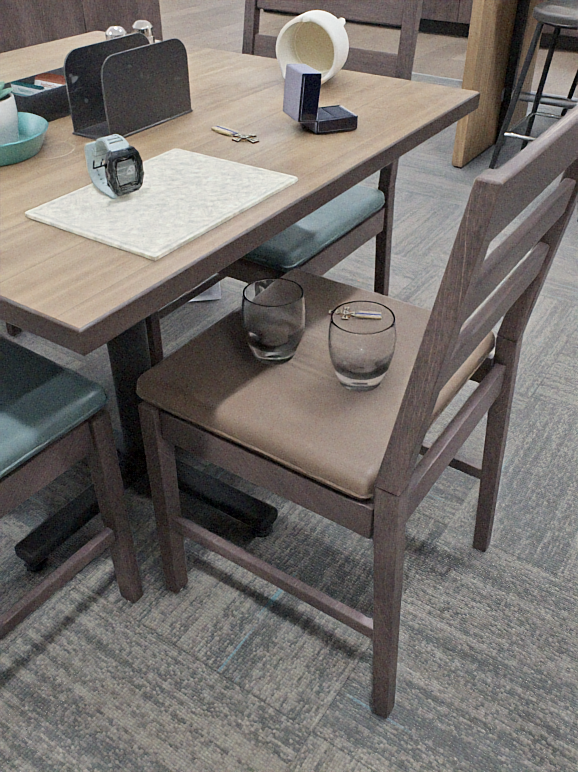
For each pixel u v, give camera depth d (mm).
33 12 2900
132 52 982
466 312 733
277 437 937
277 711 1130
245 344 1108
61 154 968
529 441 1642
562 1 2460
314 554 1381
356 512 914
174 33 5193
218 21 5548
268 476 981
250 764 1064
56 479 1543
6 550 1387
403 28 1467
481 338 879
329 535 1419
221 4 6144
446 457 1013
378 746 1086
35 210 809
